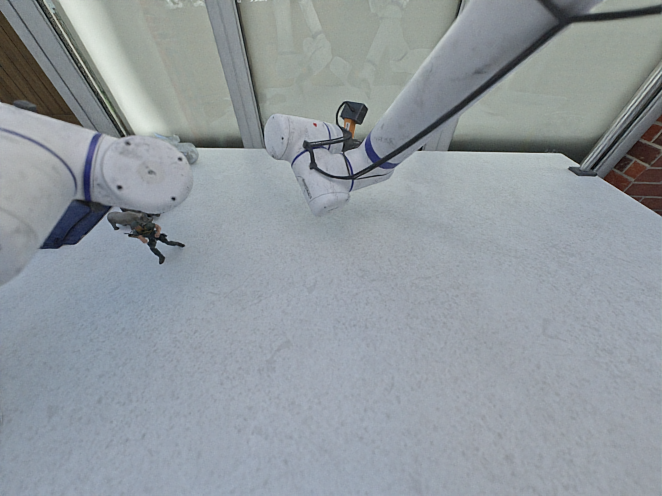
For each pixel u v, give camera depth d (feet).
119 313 1.552
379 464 0.960
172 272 1.809
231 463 0.980
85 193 0.944
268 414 1.104
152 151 0.944
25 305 1.631
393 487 0.909
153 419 1.106
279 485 0.926
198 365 1.284
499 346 1.292
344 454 0.987
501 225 2.065
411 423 1.056
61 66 3.819
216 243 2.044
